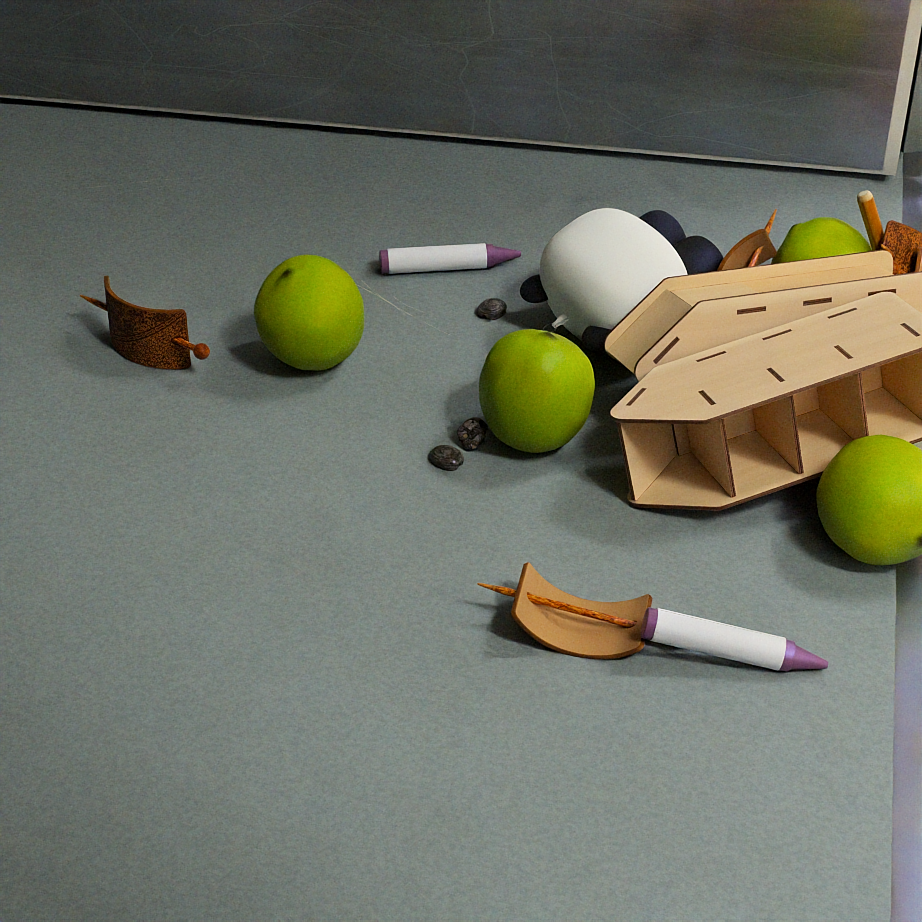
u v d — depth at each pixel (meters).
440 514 1.022
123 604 0.958
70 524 1.010
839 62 1.287
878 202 1.315
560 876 0.816
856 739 0.887
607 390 1.121
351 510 1.024
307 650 0.932
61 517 1.015
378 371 1.134
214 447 1.069
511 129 1.360
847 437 1.037
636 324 1.091
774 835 0.837
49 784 0.856
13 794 0.851
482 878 0.815
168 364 1.131
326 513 1.021
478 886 0.811
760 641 0.915
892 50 1.276
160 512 1.020
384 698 0.905
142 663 0.923
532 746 0.880
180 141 1.377
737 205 1.309
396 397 1.112
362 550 0.996
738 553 0.998
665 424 1.044
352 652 0.931
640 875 0.817
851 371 0.989
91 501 1.027
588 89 1.331
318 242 1.260
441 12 1.314
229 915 0.797
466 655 0.930
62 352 1.147
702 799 0.854
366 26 1.330
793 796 0.856
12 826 0.836
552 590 0.958
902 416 1.044
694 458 1.053
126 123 1.399
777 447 1.037
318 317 1.088
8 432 1.078
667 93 1.322
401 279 1.222
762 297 1.050
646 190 1.325
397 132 1.393
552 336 1.037
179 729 0.886
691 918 0.799
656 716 0.897
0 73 1.402
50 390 1.113
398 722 0.892
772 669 0.925
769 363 1.015
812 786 0.862
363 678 0.916
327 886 0.810
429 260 1.219
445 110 1.359
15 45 1.386
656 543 1.004
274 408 1.101
